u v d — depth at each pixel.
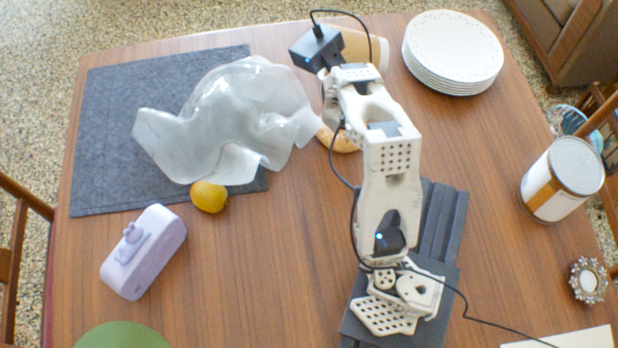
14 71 1.786
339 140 0.673
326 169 0.683
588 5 1.312
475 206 0.655
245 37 0.822
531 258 0.613
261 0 1.986
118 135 0.705
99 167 0.674
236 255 0.613
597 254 0.613
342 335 0.547
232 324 0.566
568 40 1.478
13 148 1.576
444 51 0.755
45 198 1.471
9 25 1.954
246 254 0.614
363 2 1.989
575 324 0.559
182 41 0.817
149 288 0.586
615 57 1.483
